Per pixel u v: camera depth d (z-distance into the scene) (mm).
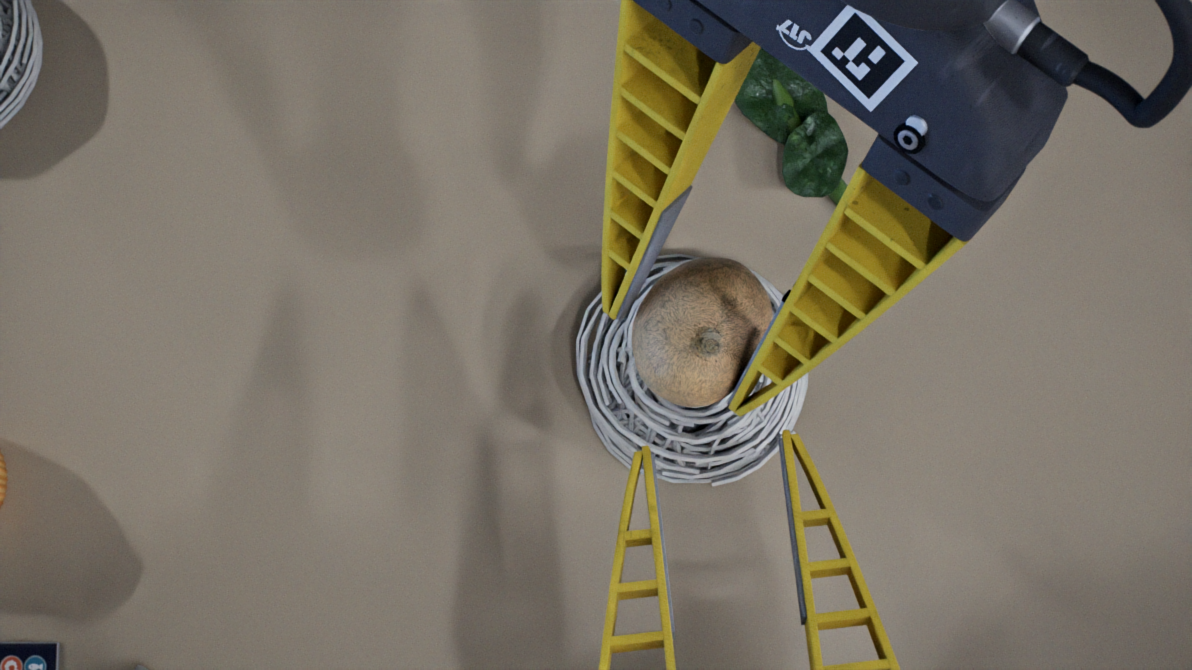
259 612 879
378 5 909
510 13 908
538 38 906
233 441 888
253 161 902
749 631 875
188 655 878
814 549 878
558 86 904
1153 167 895
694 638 875
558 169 899
